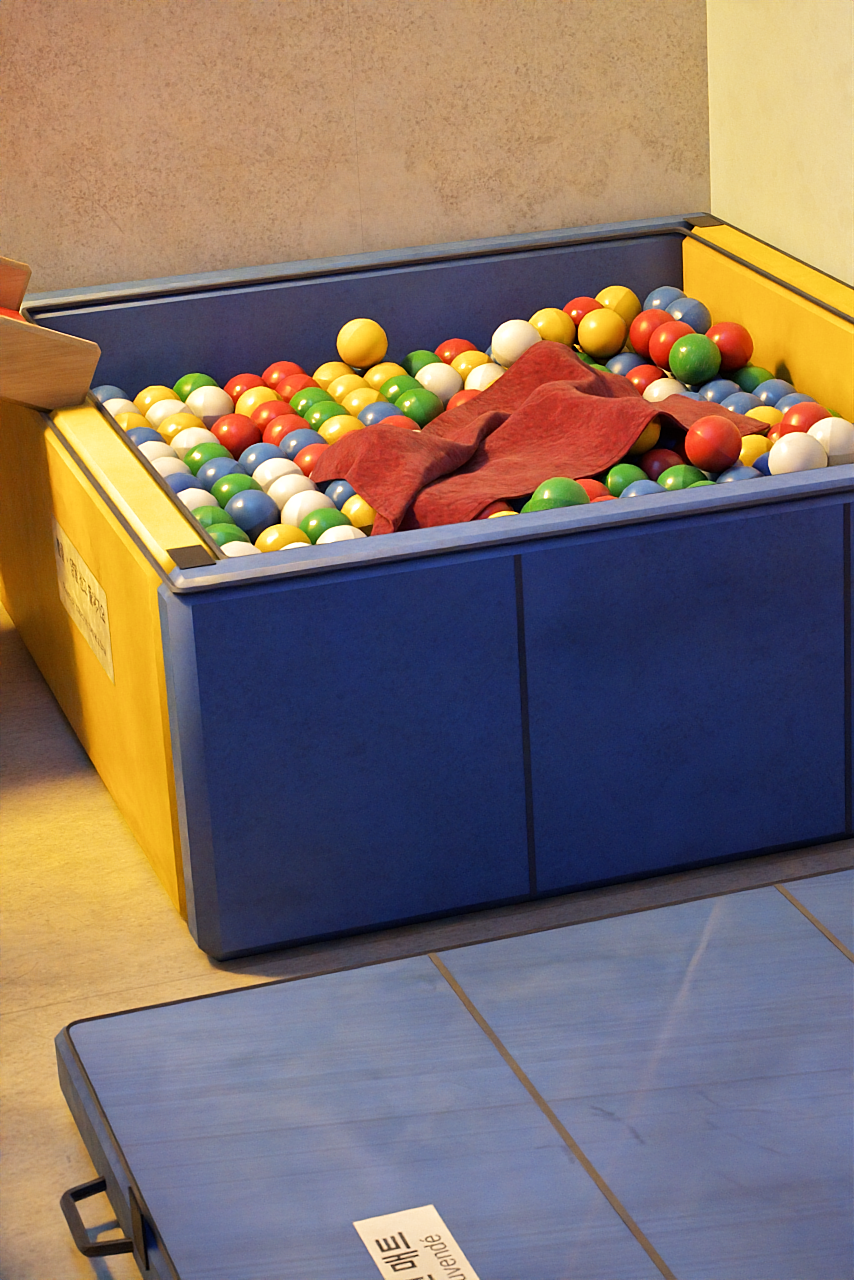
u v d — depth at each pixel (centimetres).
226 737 324.0
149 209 445.0
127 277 447.2
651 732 342.9
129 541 336.6
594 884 348.1
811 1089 286.7
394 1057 295.5
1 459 419.1
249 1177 275.0
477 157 460.8
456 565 327.2
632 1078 290.0
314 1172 275.5
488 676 333.0
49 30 431.0
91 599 364.5
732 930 319.1
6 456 414.0
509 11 454.9
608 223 468.4
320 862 333.1
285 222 453.2
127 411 424.0
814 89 433.2
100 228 443.3
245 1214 269.0
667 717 343.0
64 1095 303.5
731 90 462.1
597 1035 298.3
